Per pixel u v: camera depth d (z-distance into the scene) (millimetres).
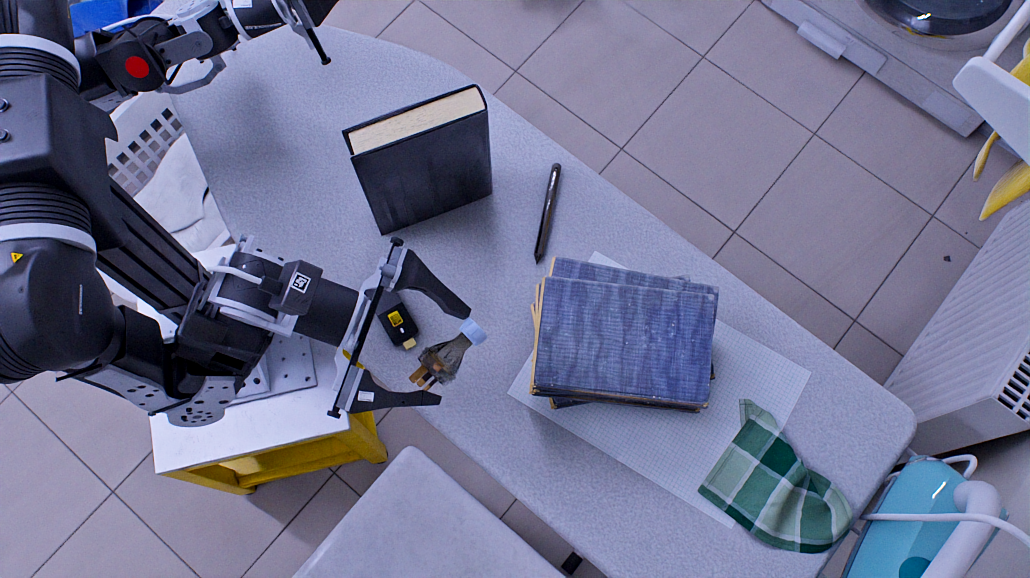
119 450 1885
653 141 2113
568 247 1092
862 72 2171
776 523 974
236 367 876
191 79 1168
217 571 1807
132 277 1039
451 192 1058
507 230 1099
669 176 2084
